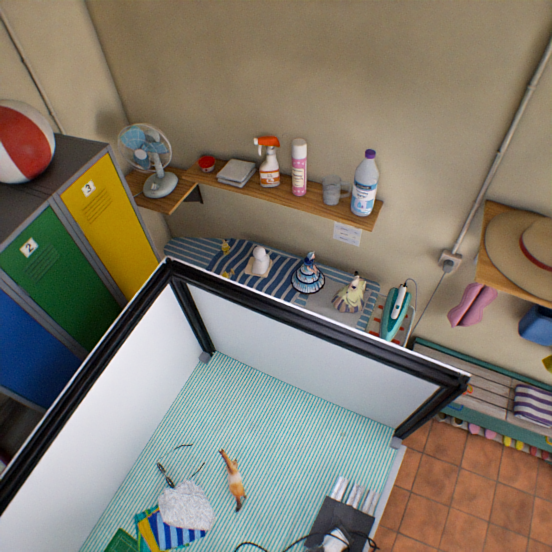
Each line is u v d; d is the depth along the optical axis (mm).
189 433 1429
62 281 1158
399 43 911
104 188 1191
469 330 1760
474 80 894
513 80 843
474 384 1827
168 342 1307
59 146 1166
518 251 995
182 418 1467
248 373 1570
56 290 1145
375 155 1253
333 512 1179
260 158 1517
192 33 1157
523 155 985
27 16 1051
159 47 1258
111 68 1438
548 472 1911
